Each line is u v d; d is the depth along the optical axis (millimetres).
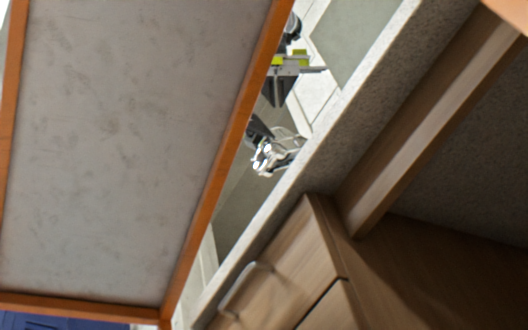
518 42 610
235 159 2539
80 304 989
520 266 848
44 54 741
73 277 968
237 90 773
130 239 921
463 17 684
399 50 707
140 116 794
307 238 779
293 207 844
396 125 745
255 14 714
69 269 957
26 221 898
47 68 752
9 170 843
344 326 657
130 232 913
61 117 793
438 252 806
